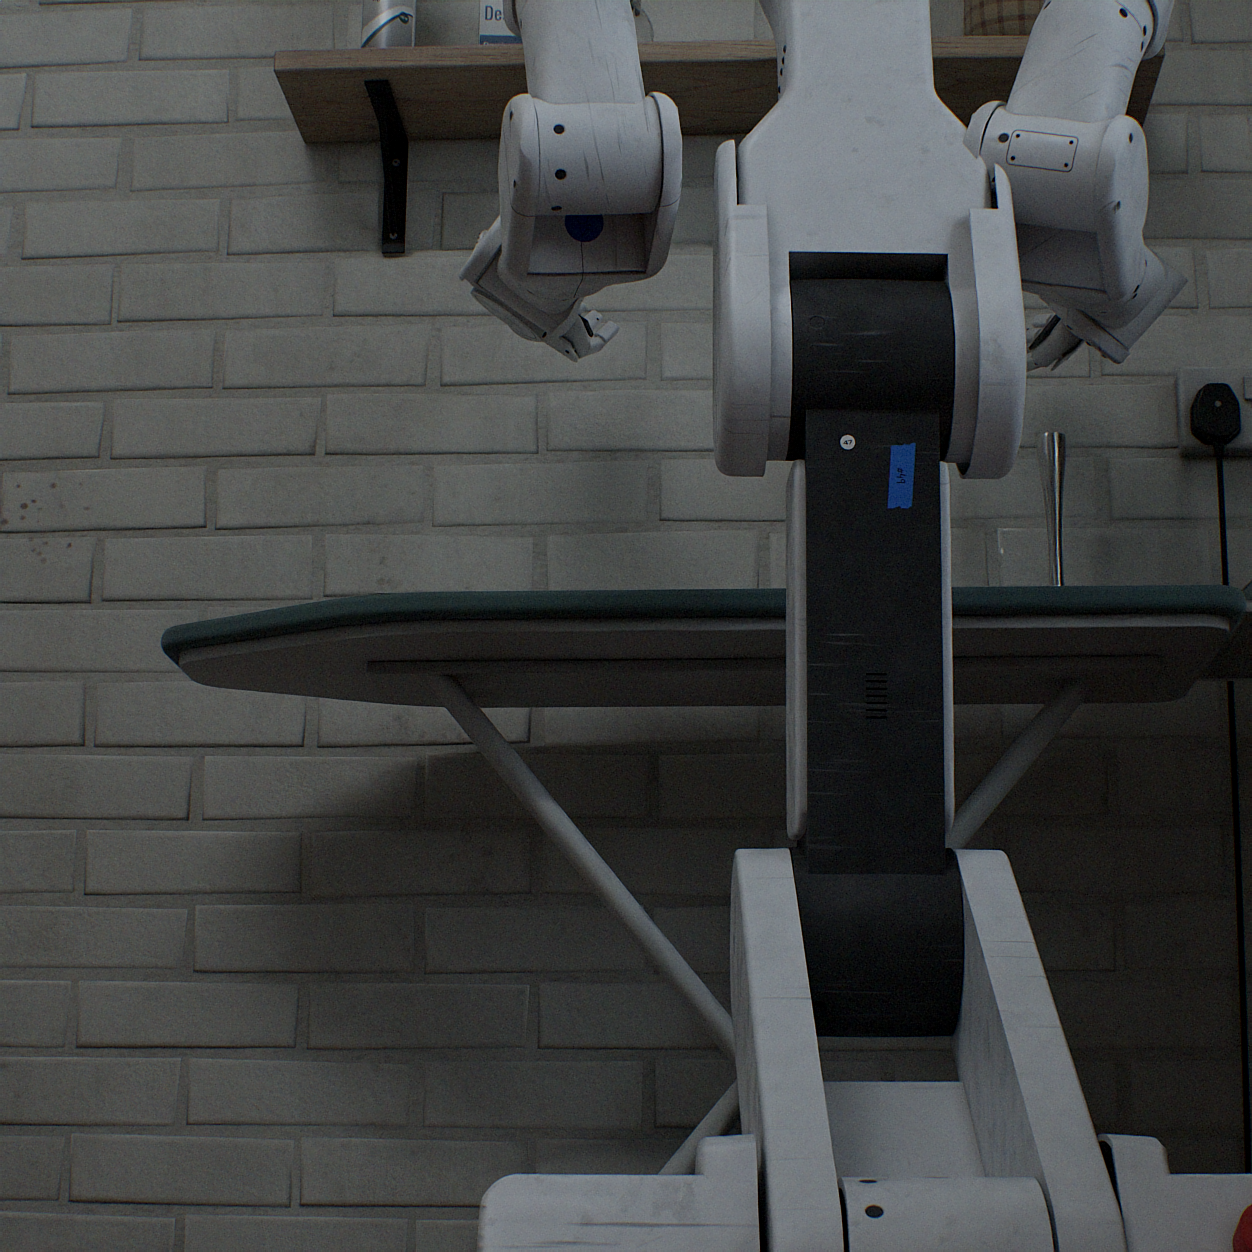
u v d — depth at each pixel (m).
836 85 1.887
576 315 2.280
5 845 2.478
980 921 1.679
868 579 1.780
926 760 1.759
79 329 2.608
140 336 2.599
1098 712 2.450
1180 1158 2.343
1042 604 2.089
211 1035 2.420
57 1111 2.411
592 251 1.908
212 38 2.678
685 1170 2.143
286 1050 2.416
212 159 2.645
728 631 2.117
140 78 2.671
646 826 2.450
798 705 1.771
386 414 2.563
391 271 2.600
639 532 2.521
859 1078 2.376
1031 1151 1.440
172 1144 2.397
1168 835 2.418
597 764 2.464
